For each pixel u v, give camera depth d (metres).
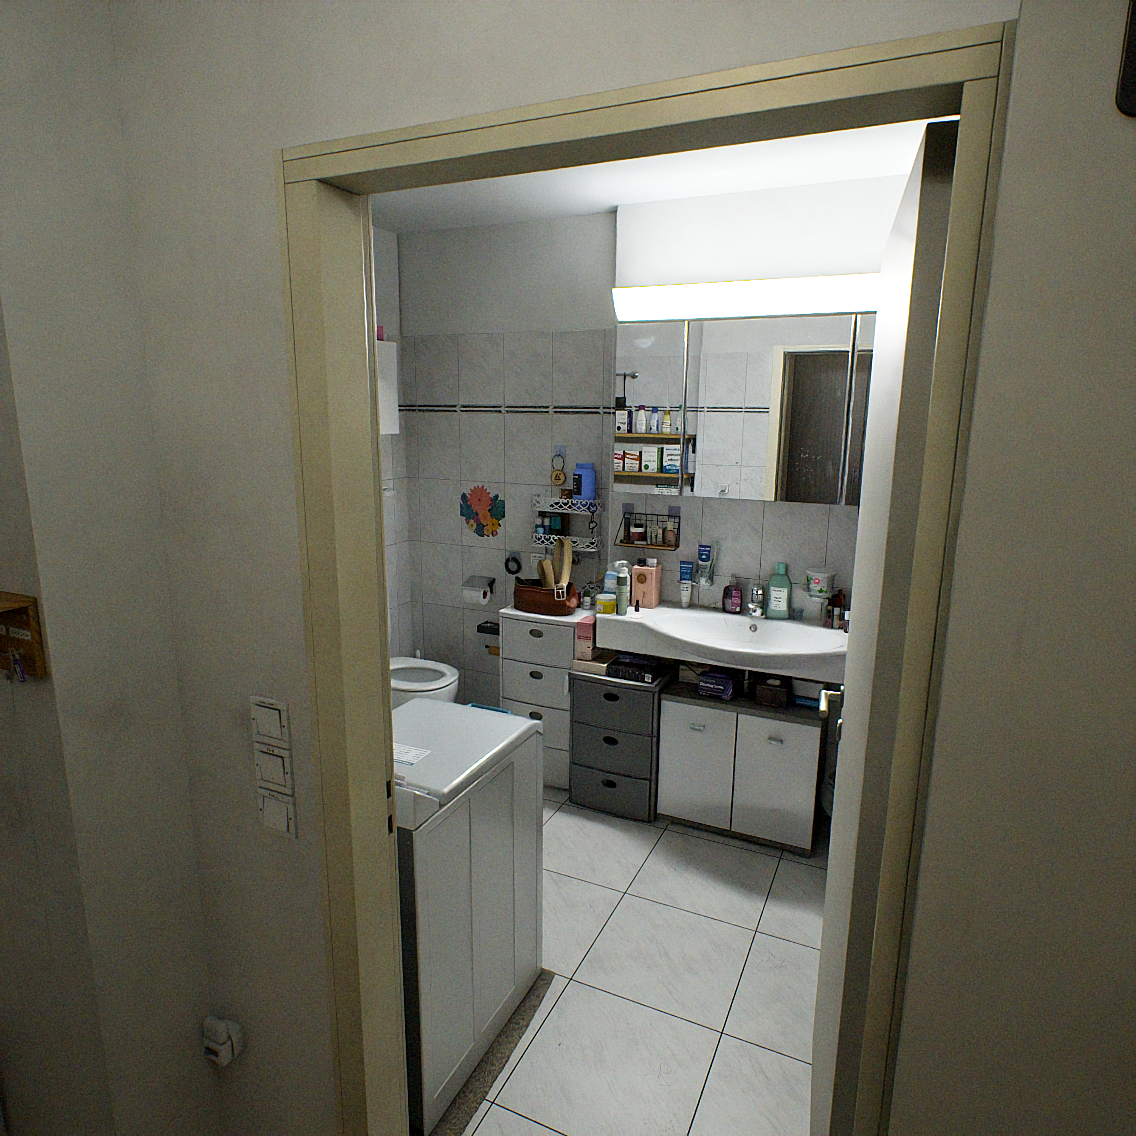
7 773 1.335
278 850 1.398
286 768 1.335
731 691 2.949
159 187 1.225
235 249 1.181
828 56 0.785
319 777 1.302
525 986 2.203
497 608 3.828
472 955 1.896
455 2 0.956
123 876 1.367
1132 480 0.703
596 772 3.185
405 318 3.756
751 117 0.838
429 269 3.648
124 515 1.304
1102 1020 0.799
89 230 1.205
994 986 0.840
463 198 3.035
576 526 3.556
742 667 2.889
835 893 1.507
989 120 0.737
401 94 1.011
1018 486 0.743
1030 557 0.750
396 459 3.829
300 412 1.172
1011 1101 0.855
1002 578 0.764
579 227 3.296
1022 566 0.754
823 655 2.682
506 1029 2.095
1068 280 0.696
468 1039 1.922
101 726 1.302
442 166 1.020
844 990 1.119
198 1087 1.569
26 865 1.365
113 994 1.372
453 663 4.010
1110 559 0.722
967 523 0.768
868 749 1.040
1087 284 0.691
